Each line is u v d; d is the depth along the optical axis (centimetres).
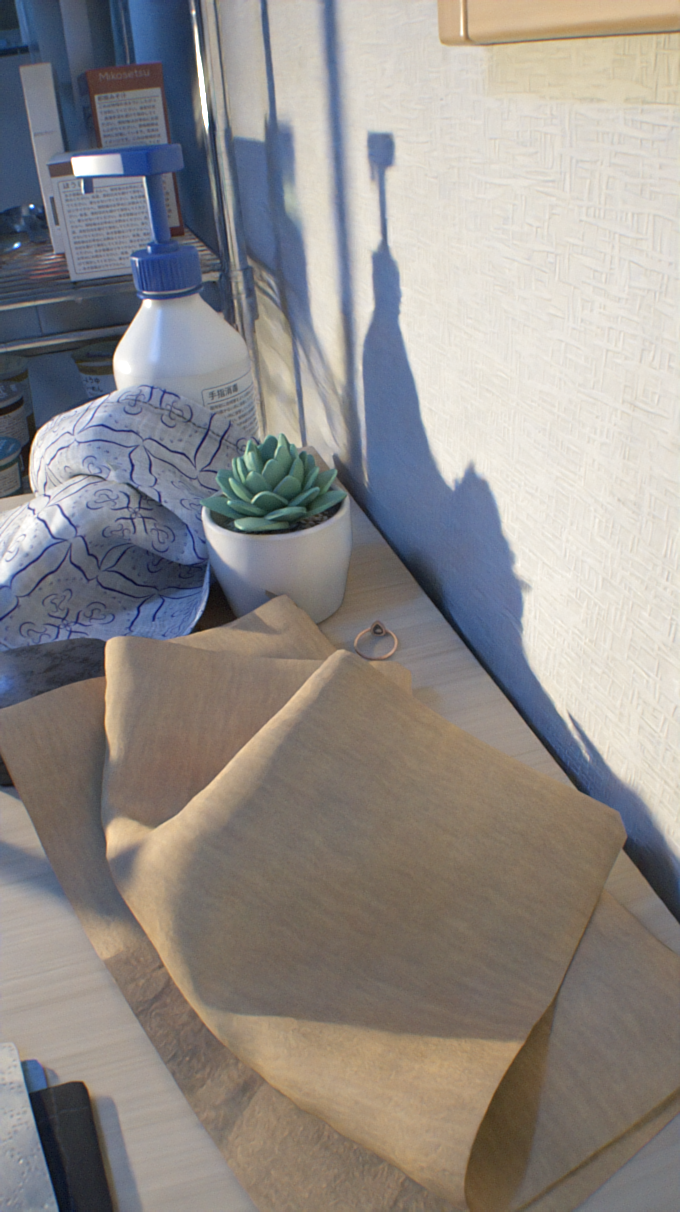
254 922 21.6
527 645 32.3
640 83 18.8
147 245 39.2
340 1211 17.3
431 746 23.4
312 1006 20.8
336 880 21.7
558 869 22.2
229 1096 19.9
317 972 21.5
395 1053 19.0
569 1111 18.3
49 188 65.5
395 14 30.8
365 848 21.8
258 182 59.8
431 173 31.4
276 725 23.2
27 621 36.4
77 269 57.0
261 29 49.7
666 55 17.6
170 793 27.6
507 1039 19.3
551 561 28.9
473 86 26.6
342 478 54.9
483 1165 17.9
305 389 59.7
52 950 23.9
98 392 108.4
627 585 24.6
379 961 21.8
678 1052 18.9
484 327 30.1
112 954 23.5
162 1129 19.4
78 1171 18.3
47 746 28.3
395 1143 17.1
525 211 25.5
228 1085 20.2
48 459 40.8
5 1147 18.6
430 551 40.9
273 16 46.6
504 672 35.2
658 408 21.4
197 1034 21.3
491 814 22.4
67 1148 18.8
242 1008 20.7
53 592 36.9
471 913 21.9
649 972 20.7
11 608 35.6
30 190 110.4
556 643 29.9
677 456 21.1
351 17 35.1
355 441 49.9
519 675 33.7
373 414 45.2
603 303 22.7
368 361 44.1
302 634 33.0
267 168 56.3
